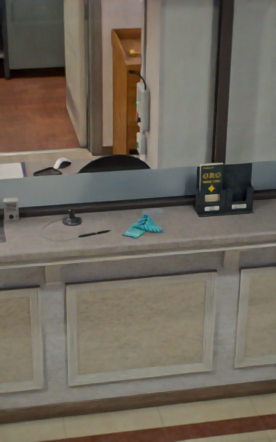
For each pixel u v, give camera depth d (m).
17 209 3.886
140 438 4.226
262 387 4.507
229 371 4.440
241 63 3.944
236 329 4.333
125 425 4.305
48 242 3.753
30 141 7.356
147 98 4.120
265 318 4.344
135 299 4.157
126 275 4.095
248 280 4.224
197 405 4.443
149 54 4.064
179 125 4.013
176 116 3.992
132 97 6.314
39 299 4.042
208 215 3.982
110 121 7.018
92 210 3.994
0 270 3.962
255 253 4.177
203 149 4.086
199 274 4.147
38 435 4.233
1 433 4.242
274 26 3.901
